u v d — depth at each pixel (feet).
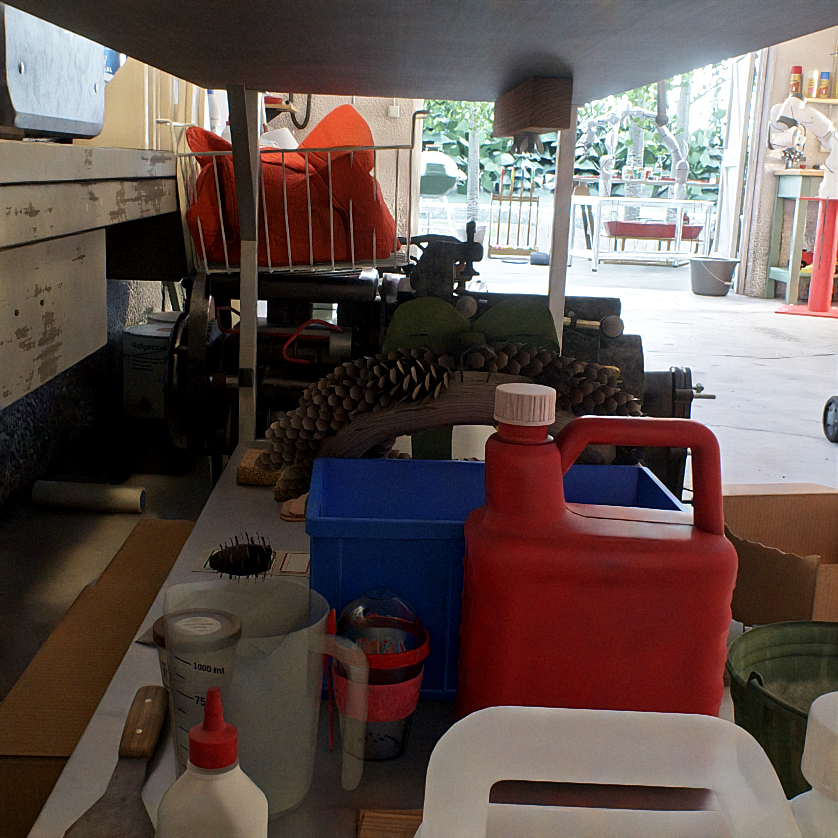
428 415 3.608
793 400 13.392
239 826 2.140
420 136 25.247
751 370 15.405
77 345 4.981
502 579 2.791
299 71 4.652
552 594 2.807
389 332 3.692
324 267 6.397
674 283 27.786
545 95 4.387
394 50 3.651
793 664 4.317
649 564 2.797
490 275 27.786
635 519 2.982
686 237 32.953
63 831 2.624
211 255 6.540
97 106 5.663
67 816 2.684
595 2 2.458
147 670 3.465
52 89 4.896
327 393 3.620
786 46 24.149
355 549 3.209
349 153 6.231
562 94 4.388
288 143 18.128
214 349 6.740
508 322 3.682
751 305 23.577
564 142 6.080
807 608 5.726
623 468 3.887
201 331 6.515
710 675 2.870
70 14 3.075
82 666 3.960
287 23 3.066
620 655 2.849
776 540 6.948
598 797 2.866
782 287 25.237
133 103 6.317
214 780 2.146
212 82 5.545
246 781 2.198
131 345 10.771
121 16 3.071
